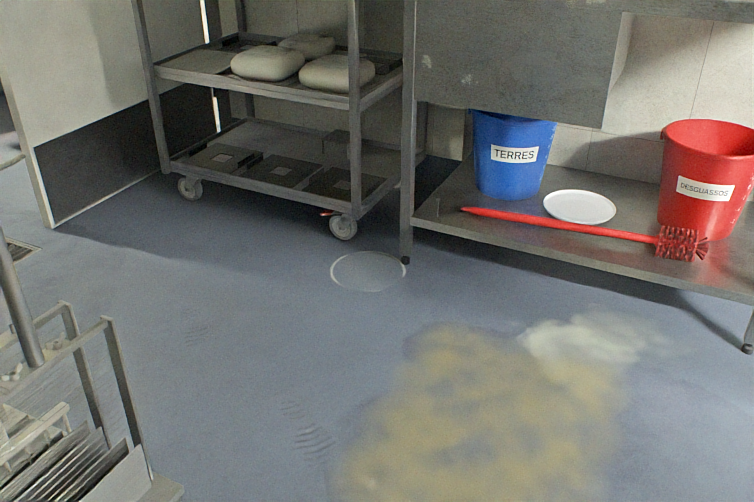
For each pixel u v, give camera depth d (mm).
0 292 2067
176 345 1852
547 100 1740
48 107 2255
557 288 2085
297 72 2282
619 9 1560
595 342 1863
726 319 1951
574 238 1986
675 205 1958
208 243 2315
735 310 1988
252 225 2421
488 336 1885
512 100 1781
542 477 1472
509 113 1802
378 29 2504
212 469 1490
